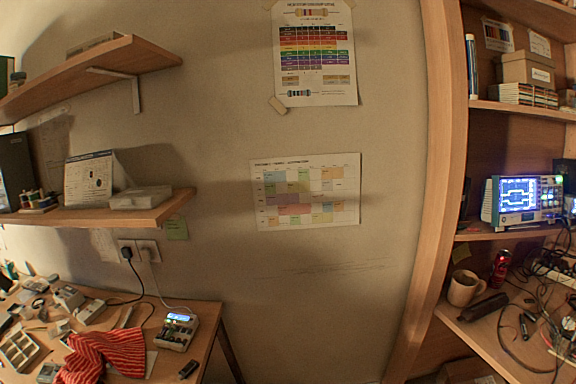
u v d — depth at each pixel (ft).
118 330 1.743
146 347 1.683
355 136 1.994
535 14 1.221
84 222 1.394
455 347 2.836
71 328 1.670
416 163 2.062
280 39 1.757
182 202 1.798
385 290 2.467
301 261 2.332
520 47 1.621
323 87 1.877
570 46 1.432
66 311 1.888
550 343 1.083
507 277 2.180
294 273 2.373
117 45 1.068
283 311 2.527
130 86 1.826
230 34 1.737
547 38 1.537
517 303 1.748
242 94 1.887
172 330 1.833
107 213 1.506
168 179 2.084
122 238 2.267
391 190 2.133
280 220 2.200
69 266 2.420
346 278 2.402
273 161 2.048
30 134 1.886
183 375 1.430
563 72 1.642
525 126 1.871
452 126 1.597
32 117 1.829
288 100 1.902
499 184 1.646
